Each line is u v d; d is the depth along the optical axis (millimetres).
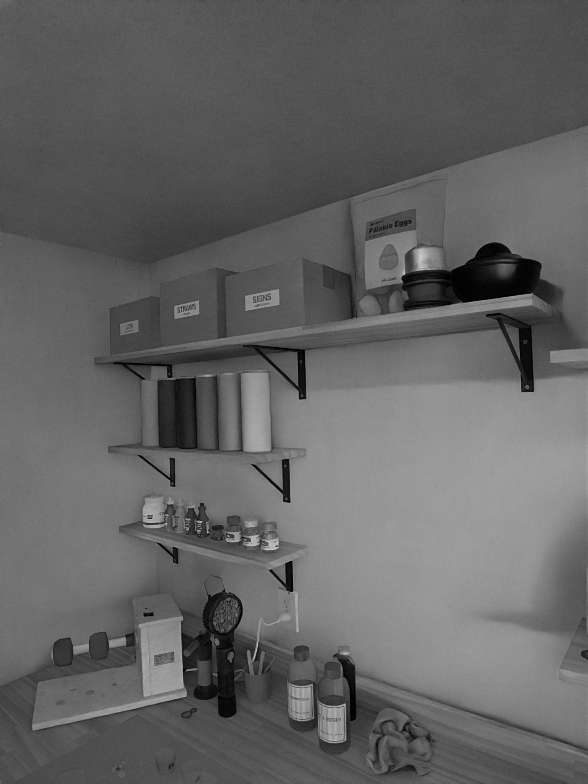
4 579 1335
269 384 1272
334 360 1261
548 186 944
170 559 1685
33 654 1383
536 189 958
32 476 1411
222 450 1301
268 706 1183
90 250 1573
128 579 1641
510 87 783
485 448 1026
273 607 1393
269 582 1402
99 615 1552
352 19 632
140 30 637
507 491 997
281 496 1373
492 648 1013
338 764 974
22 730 1087
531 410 969
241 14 618
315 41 673
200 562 1587
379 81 767
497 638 1007
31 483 1407
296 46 682
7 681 1322
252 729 1095
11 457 1367
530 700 963
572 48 686
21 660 1356
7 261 1374
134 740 1057
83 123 853
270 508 1398
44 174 1036
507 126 904
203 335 1239
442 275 873
